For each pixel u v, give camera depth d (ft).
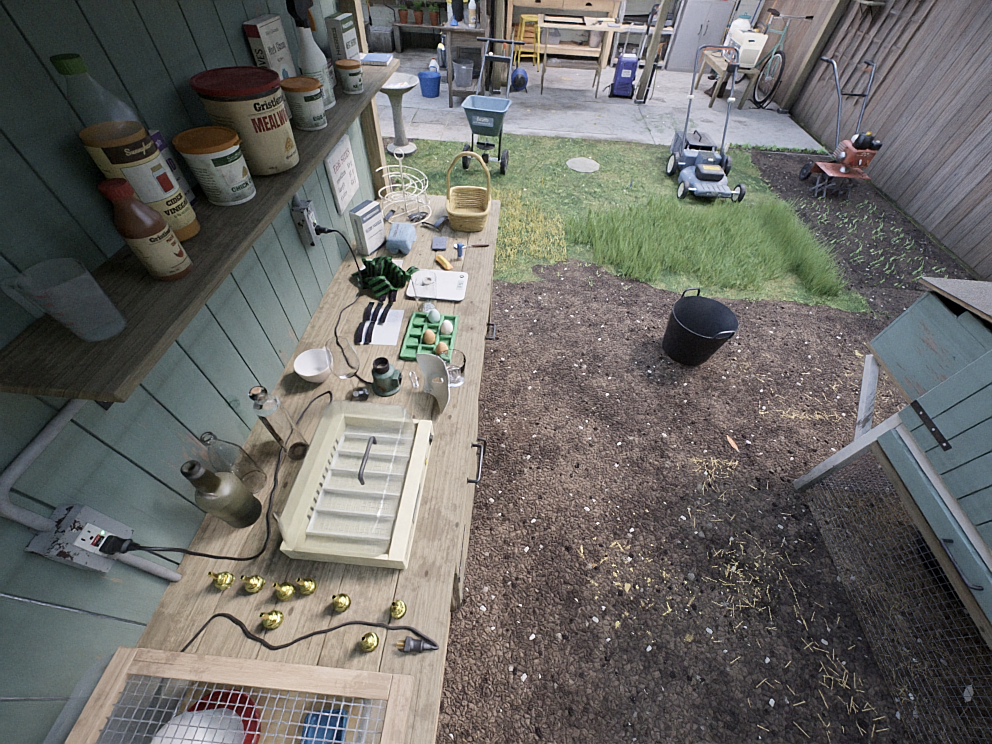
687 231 11.317
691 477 6.594
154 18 2.362
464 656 4.941
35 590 1.989
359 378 4.049
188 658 1.839
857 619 5.359
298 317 4.315
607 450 6.858
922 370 4.901
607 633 5.151
